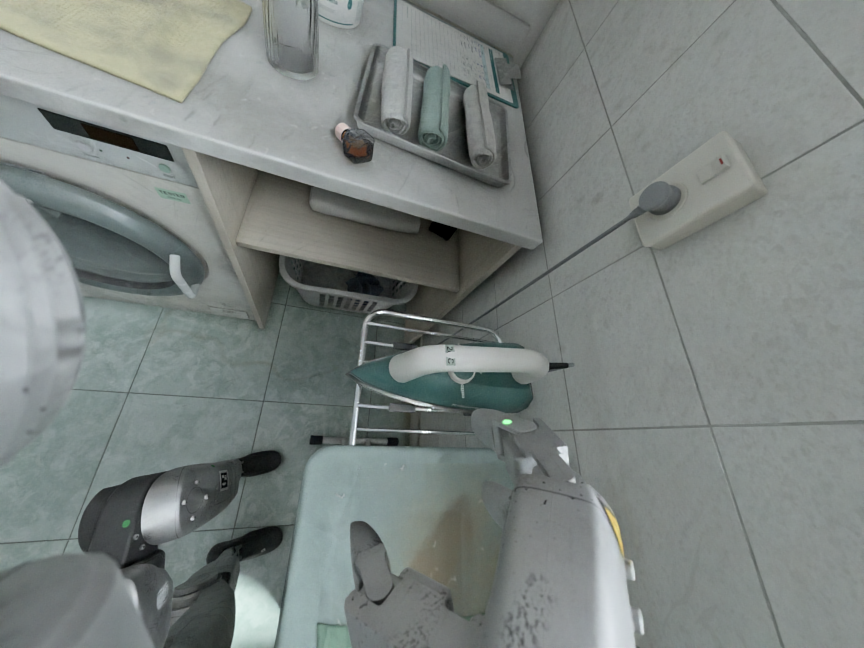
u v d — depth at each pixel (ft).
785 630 0.824
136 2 1.371
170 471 1.411
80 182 1.742
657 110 1.427
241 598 2.883
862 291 0.794
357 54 1.857
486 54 2.467
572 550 0.292
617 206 1.552
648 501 1.197
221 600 1.730
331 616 0.971
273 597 2.969
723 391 1.032
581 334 1.640
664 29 1.459
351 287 4.348
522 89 2.684
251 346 3.703
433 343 3.798
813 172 0.913
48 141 1.485
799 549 0.824
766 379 0.937
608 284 1.530
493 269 2.366
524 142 2.218
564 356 1.729
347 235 2.588
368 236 2.665
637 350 1.336
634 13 1.645
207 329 3.591
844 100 0.876
